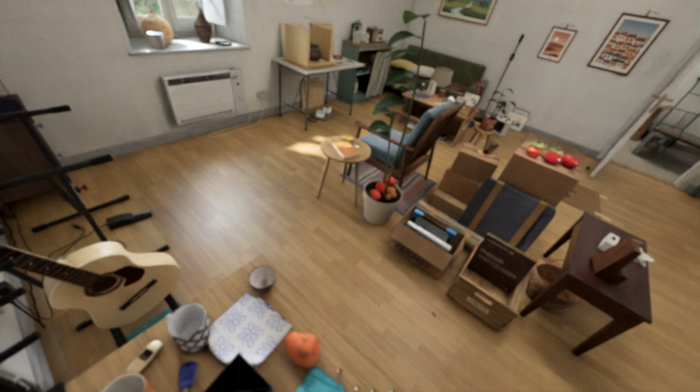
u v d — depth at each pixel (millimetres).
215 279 1554
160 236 1729
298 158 2696
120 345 1148
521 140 3977
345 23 3596
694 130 4551
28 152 1556
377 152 2270
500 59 4117
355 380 640
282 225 1958
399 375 1305
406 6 4472
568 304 1622
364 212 2119
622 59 3297
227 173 2339
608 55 3359
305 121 3132
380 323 1493
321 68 2905
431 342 1453
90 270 981
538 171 1770
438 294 1695
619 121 3560
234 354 641
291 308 754
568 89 3755
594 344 1413
